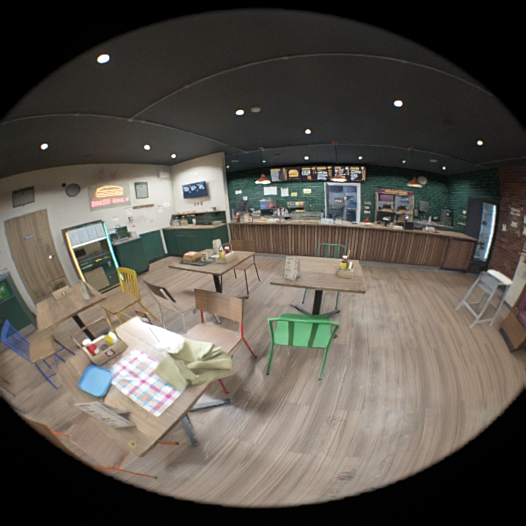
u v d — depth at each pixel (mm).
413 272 2747
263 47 344
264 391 1006
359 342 1416
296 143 2941
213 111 1455
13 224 1039
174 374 538
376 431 455
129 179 3062
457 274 2366
